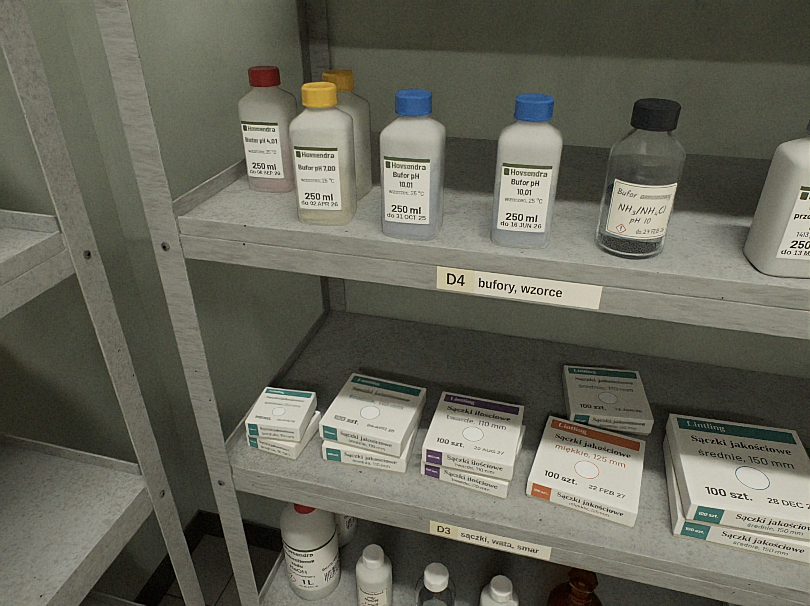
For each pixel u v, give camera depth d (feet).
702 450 2.459
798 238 1.677
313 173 1.984
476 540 2.417
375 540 3.722
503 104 2.967
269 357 4.284
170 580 5.175
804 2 2.446
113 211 3.943
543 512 2.464
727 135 2.770
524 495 2.540
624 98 2.807
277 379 3.169
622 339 3.452
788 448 2.467
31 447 2.760
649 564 2.226
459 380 3.219
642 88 2.766
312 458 2.728
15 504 2.507
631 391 2.970
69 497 2.538
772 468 2.373
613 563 2.274
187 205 2.192
